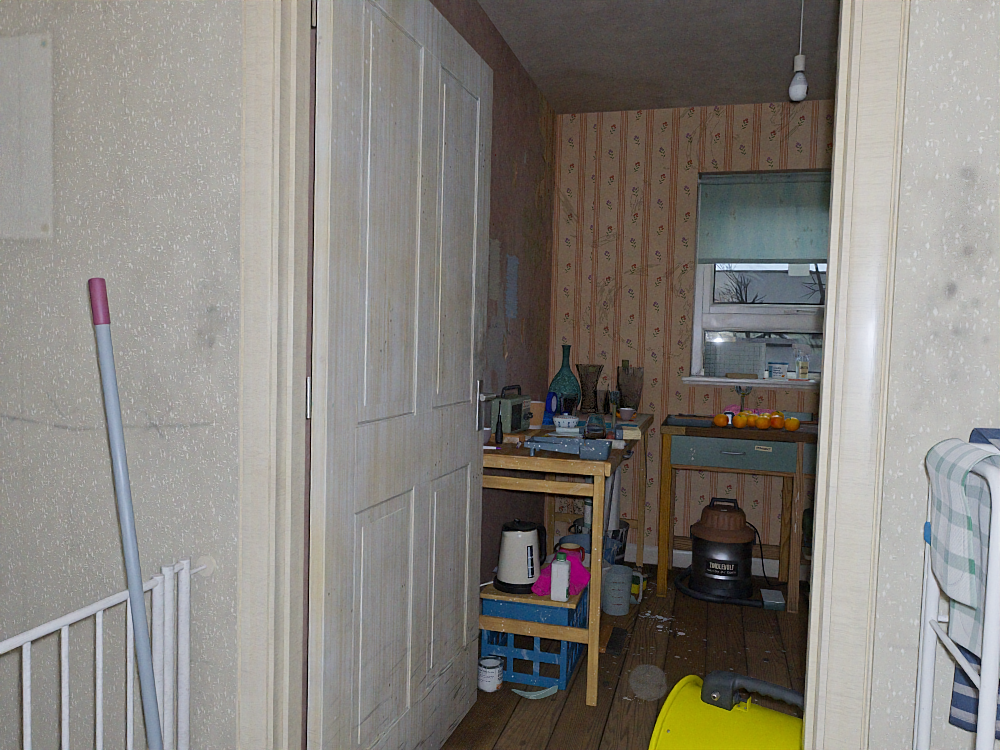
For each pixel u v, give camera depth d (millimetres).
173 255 1397
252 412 1347
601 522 2348
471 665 2315
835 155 1109
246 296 1339
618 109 3855
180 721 1350
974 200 1034
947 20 1033
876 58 1048
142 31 1393
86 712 1504
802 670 2690
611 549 3306
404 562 1816
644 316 3890
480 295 2246
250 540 1360
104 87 1422
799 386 3690
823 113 3612
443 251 1964
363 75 1521
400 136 1696
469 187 2124
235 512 1386
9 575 1542
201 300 1385
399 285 1724
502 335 3144
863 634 1083
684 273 3825
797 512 3240
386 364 1679
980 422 1044
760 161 3700
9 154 1492
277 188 1331
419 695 1936
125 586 1463
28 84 1471
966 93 1031
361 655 1626
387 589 1734
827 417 1128
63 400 1483
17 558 1535
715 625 3094
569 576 2492
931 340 1057
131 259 1423
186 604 1341
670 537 3834
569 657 2530
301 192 1380
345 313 1494
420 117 1791
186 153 1379
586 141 3931
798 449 3227
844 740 1098
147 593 1449
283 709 1414
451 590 2127
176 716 1443
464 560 2228
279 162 1329
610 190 3908
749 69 3242
